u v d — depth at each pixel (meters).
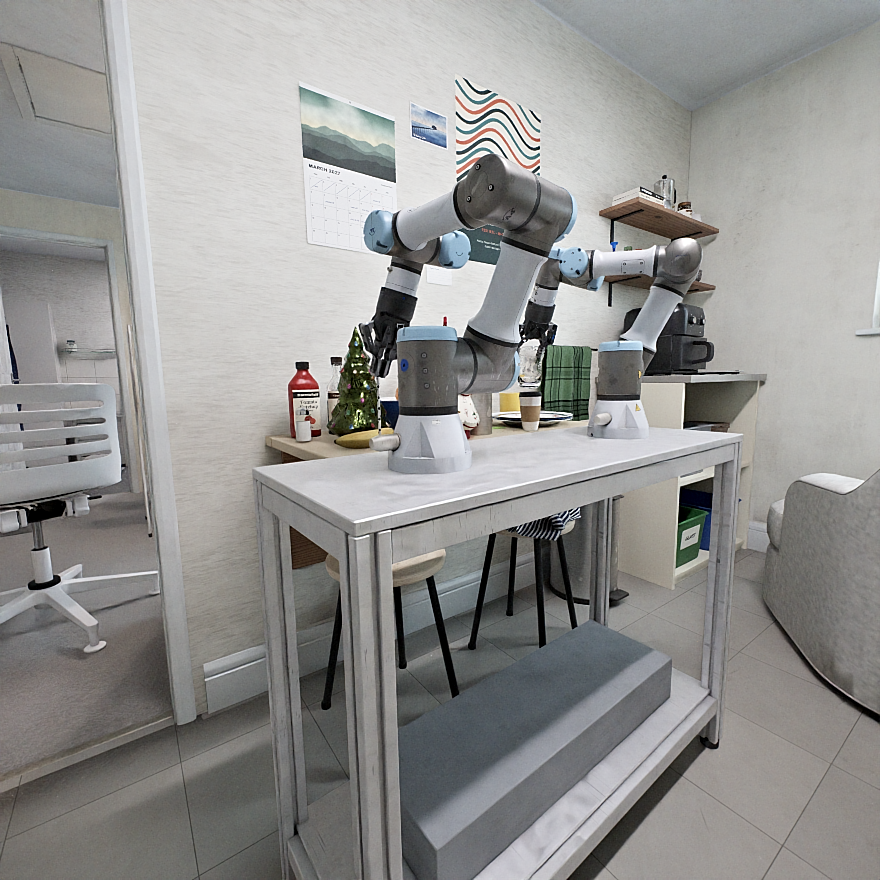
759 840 0.859
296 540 1.305
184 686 1.171
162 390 1.081
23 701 1.276
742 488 2.289
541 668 0.994
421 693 1.280
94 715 1.218
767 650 1.451
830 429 2.009
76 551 2.435
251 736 1.135
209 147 1.102
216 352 1.154
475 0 1.512
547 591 1.880
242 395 1.201
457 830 0.639
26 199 3.201
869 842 0.852
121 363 3.601
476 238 1.607
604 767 0.855
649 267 0.929
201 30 1.070
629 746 0.902
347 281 1.342
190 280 1.105
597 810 0.781
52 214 3.289
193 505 1.157
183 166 1.075
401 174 1.412
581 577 1.755
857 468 1.946
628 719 0.920
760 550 2.266
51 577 1.681
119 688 1.325
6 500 1.450
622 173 2.067
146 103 1.022
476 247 1.611
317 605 1.385
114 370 5.121
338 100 1.272
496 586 1.819
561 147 1.818
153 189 1.045
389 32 1.345
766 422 2.207
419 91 1.422
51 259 4.723
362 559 0.422
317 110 1.242
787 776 0.995
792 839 0.860
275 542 0.690
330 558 1.131
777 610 1.583
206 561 1.188
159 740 1.127
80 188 3.157
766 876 0.797
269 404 1.244
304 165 1.236
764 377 2.157
